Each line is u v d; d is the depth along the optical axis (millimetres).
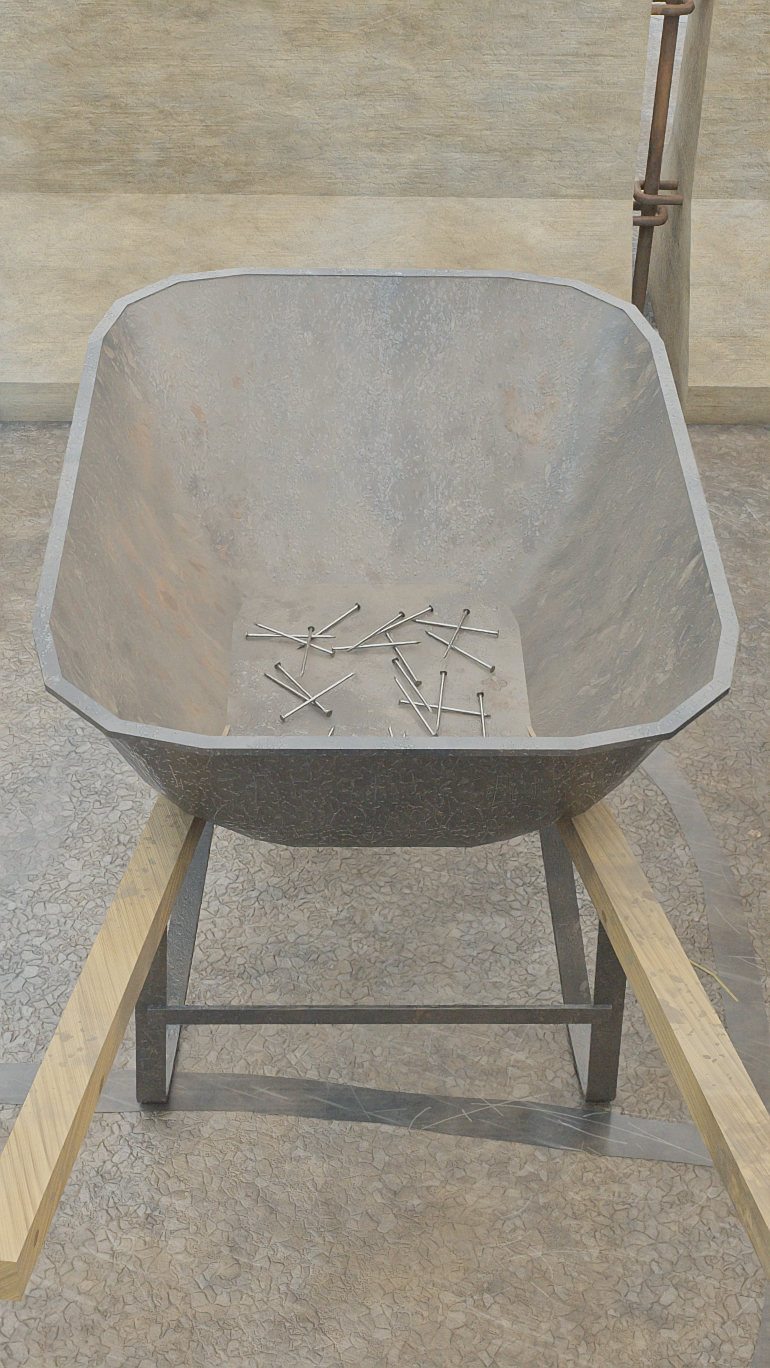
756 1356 1861
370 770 1680
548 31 2964
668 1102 2102
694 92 3111
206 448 2236
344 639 2150
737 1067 1549
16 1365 1835
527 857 2394
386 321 2276
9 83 2989
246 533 2229
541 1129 2068
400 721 2043
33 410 3152
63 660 1731
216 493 2227
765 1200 1414
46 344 3113
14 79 2986
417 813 1760
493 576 2228
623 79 3010
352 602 2203
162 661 1986
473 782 1704
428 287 2282
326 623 2171
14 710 2590
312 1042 2155
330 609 2192
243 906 2317
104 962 1657
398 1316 1887
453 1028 2176
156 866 1791
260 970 2237
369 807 1747
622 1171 2029
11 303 3106
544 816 1781
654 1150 2050
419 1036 2166
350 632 2160
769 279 3150
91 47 2960
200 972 2232
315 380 2266
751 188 3128
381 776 1691
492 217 3121
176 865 1801
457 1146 2049
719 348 3157
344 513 2246
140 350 2210
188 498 2207
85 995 1616
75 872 2354
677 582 1893
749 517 2995
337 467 2256
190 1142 2044
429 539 2244
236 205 3105
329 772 1683
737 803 2481
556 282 2276
